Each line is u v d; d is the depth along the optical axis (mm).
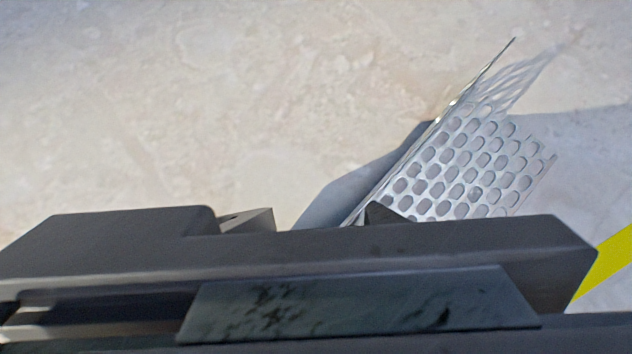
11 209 105
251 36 122
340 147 114
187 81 117
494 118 118
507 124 119
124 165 110
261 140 114
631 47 128
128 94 115
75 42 119
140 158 111
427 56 123
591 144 118
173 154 111
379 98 119
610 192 115
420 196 111
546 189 114
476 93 121
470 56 124
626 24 130
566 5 131
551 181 115
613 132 120
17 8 120
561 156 117
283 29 123
